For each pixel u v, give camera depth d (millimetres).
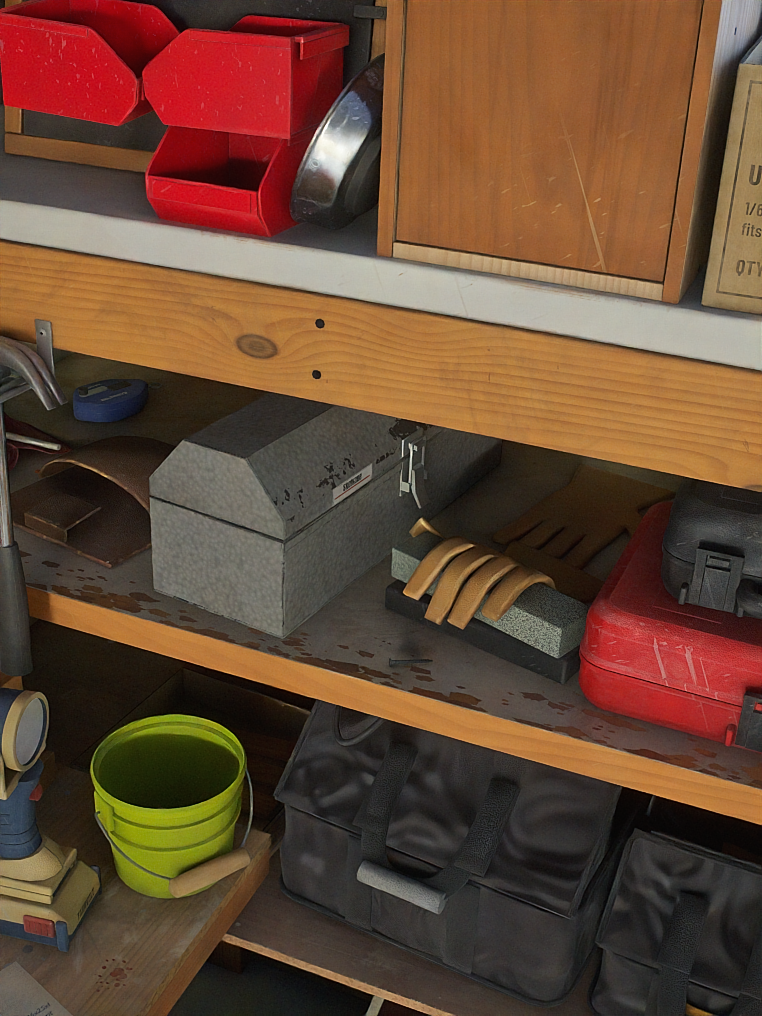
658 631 1056
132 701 1715
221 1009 2218
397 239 971
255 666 1183
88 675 1763
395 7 894
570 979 1293
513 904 1246
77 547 1318
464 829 1292
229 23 1104
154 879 1276
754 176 852
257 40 957
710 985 1190
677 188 877
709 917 1230
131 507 1401
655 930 1231
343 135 945
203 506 1179
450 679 1147
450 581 1184
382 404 1016
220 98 989
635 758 1062
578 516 1421
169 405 1666
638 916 1240
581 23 854
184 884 1247
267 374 1046
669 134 862
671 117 856
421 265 962
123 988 1189
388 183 951
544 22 863
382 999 1606
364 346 1000
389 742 1356
